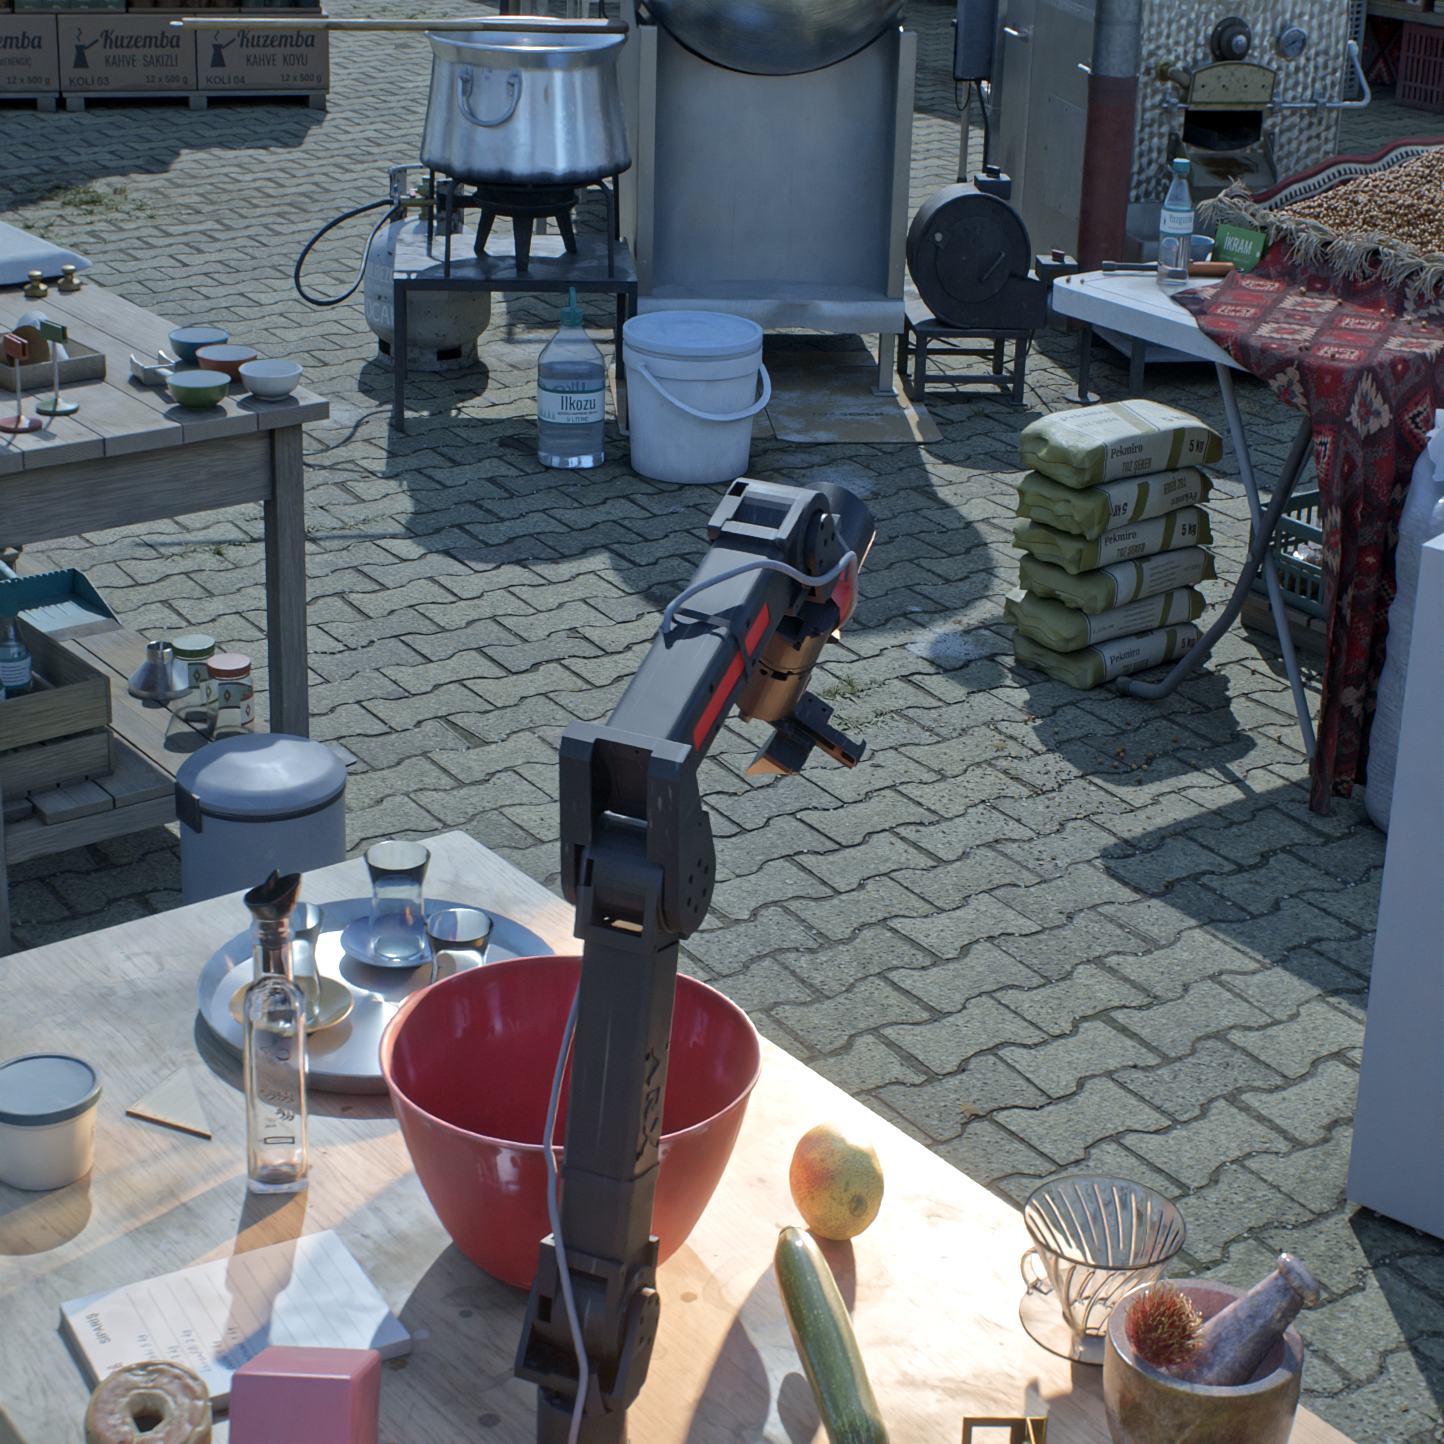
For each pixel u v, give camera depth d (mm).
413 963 2380
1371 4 12183
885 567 6005
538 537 6106
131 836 4565
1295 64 7757
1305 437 4832
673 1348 1883
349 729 5030
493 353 7584
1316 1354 3319
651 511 6313
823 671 5408
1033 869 4580
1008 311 7203
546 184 6908
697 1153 1865
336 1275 1928
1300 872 4606
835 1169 1978
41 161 9872
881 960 4245
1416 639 3351
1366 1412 3212
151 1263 1956
